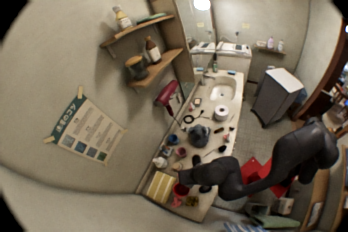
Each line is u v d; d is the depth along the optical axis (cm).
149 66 48.8
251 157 129.7
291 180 43.4
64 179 21.8
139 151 63.3
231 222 55.5
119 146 48.5
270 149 125.8
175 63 69.2
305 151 15.4
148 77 41.9
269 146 128.9
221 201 106.7
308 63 75.4
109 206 32.0
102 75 32.6
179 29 45.5
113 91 39.3
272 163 23.2
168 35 51.0
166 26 45.7
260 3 63.9
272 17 73.8
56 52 13.9
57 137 20.8
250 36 126.5
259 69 172.5
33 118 12.3
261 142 136.7
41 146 15.0
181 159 80.1
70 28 13.6
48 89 15.8
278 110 105.5
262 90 124.6
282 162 19.9
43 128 15.9
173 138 90.0
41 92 13.8
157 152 80.1
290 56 108.9
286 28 73.7
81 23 15.8
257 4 68.4
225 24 128.5
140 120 58.7
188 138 89.1
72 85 23.3
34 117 12.6
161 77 65.0
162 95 59.8
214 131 85.8
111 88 38.0
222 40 159.8
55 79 17.1
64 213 10.5
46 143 16.9
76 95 25.6
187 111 105.6
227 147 76.7
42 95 14.3
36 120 13.4
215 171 27.9
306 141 15.7
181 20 40.2
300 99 102.5
